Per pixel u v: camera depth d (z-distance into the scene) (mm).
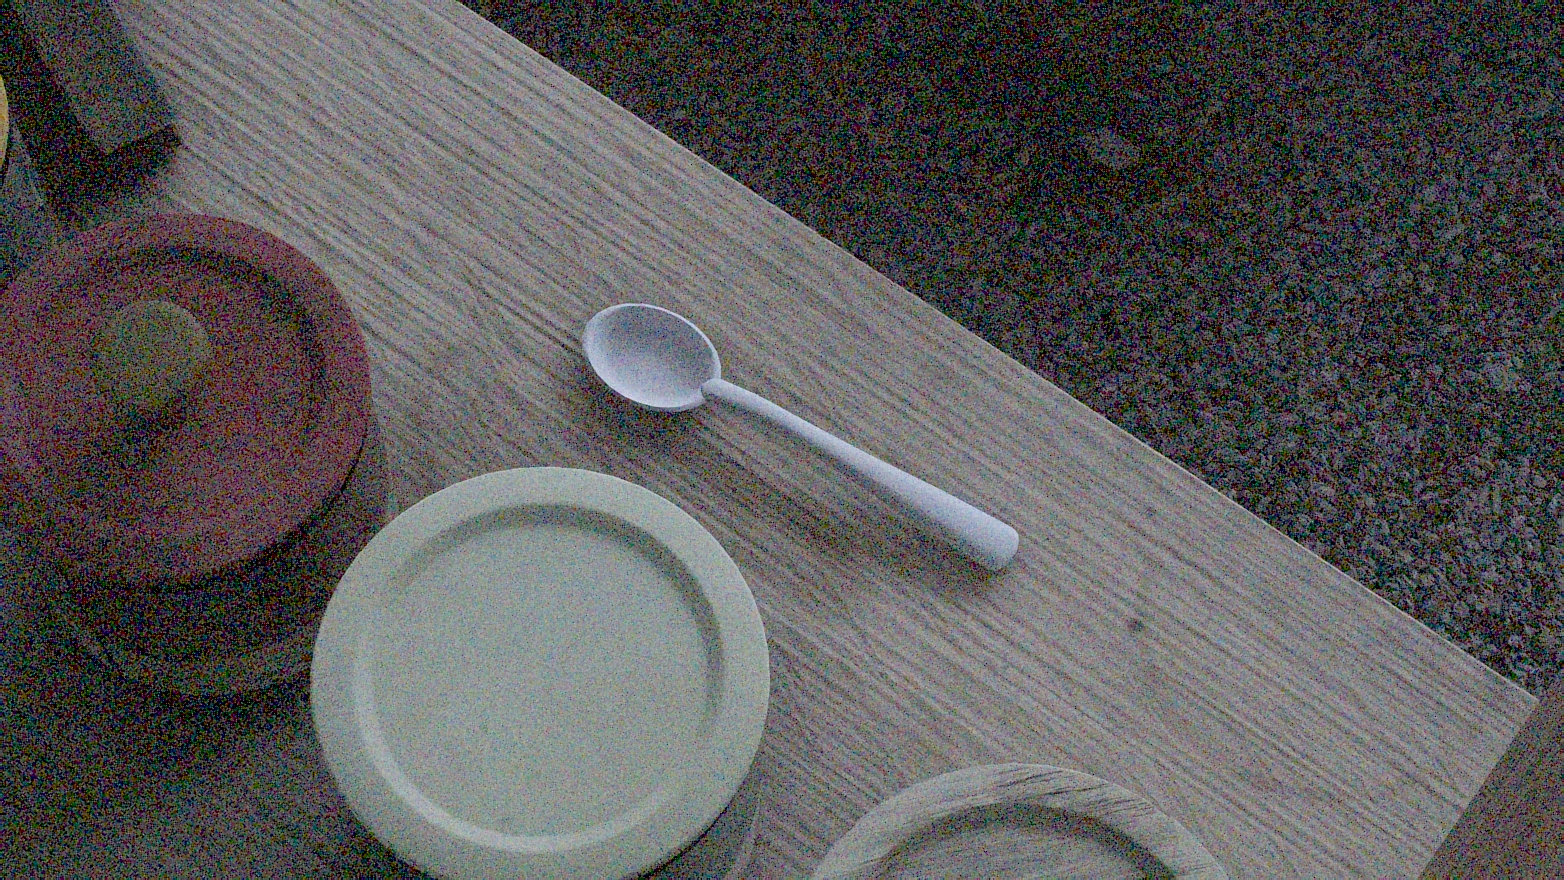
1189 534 903
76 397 792
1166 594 896
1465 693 885
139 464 785
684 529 763
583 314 929
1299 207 1777
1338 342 1743
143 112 930
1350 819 870
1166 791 872
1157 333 1743
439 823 732
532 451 910
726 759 739
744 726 743
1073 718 880
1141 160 1787
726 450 912
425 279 932
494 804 736
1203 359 1737
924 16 1824
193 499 781
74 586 797
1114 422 1721
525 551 762
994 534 893
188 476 783
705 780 737
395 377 919
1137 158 1787
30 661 882
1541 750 336
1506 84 1811
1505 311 1752
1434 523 1700
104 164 929
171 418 790
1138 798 741
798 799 869
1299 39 1821
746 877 846
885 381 921
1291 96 1806
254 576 789
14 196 834
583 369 921
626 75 1805
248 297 804
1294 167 1787
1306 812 870
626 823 733
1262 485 1707
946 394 920
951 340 927
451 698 747
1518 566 1690
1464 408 1728
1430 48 1820
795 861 862
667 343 922
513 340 925
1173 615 893
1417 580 1686
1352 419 1724
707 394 907
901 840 735
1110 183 1781
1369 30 1825
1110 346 1740
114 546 773
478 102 957
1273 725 880
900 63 1811
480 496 765
